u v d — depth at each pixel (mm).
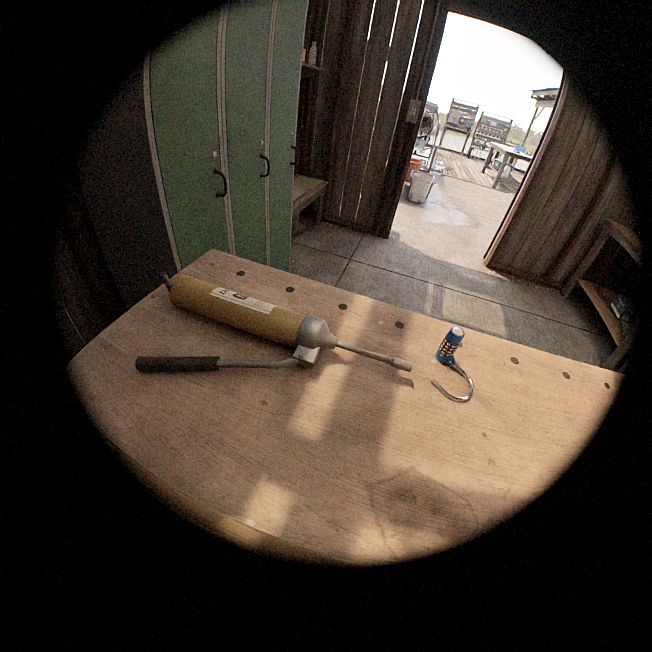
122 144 623
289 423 333
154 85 543
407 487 289
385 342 473
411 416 367
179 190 750
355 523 251
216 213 953
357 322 503
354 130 2324
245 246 1224
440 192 4523
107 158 666
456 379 430
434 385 415
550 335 1879
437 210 3718
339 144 2430
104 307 1026
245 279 552
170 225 758
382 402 379
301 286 562
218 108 784
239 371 382
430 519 260
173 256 809
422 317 543
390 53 1908
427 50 1779
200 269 554
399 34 1812
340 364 421
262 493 262
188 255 874
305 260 2176
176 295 422
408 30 1778
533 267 2518
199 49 618
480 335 526
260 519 239
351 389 389
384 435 339
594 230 2137
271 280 563
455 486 294
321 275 2043
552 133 1801
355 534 241
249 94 900
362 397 381
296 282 571
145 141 598
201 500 241
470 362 464
